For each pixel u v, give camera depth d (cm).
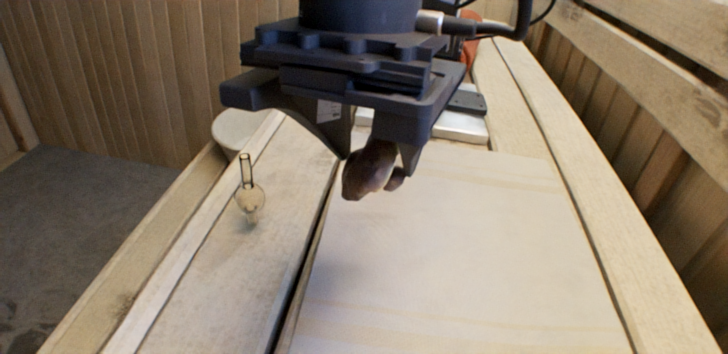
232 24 145.6
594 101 67.6
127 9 147.7
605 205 43.6
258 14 142.3
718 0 32.6
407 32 15.8
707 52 33.9
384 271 33.3
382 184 22.2
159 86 168.3
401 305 30.1
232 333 27.3
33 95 185.8
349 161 25.2
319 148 49.5
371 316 29.0
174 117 177.3
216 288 30.6
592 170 50.2
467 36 15.6
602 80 65.1
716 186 35.4
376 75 13.7
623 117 56.8
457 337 27.9
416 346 27.2
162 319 27.5
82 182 181.0
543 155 52.4
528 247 36.7
